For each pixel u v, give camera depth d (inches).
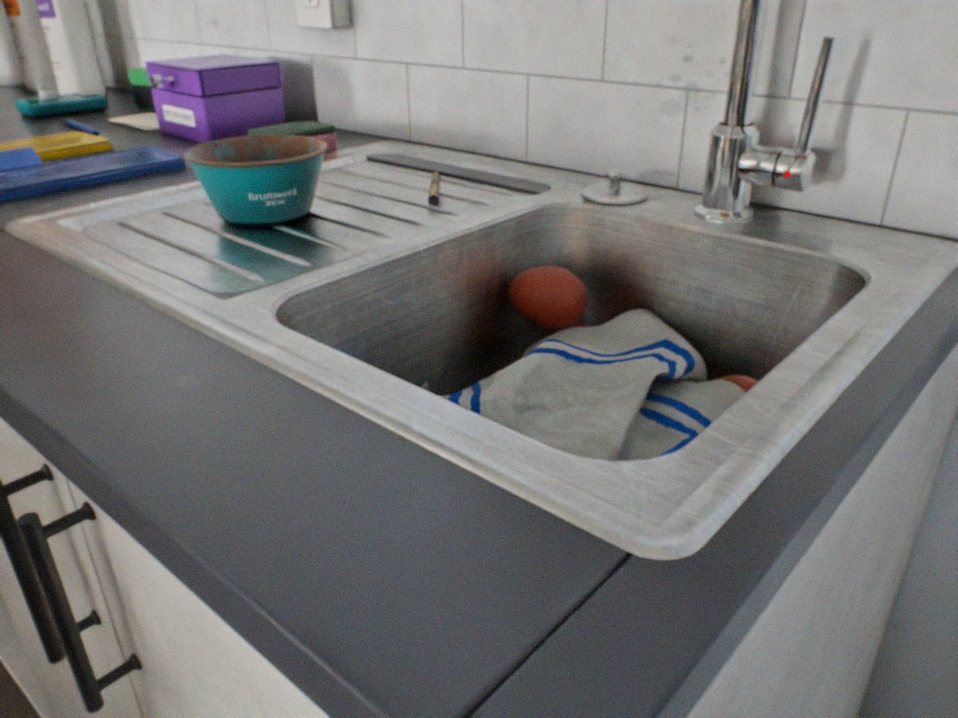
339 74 42.29
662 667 9.88
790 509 12.73
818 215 27.74
